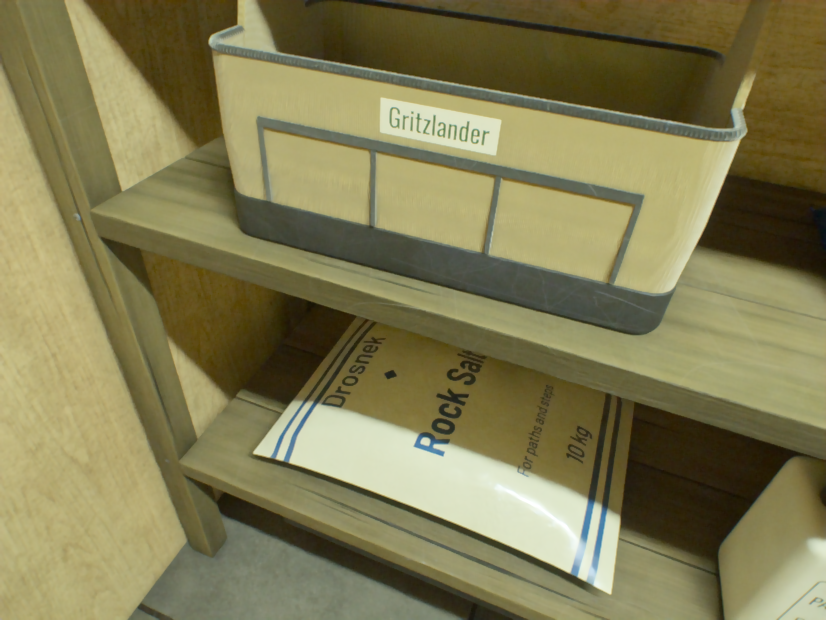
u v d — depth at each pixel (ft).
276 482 2.675
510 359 1.551
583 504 2.383
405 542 2.485
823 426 1.318
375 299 1.607
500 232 1.465
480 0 2.345
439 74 1.977
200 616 3.119
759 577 2.074
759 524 2.172
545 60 1.836
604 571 2.268
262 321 3.557
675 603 2.350
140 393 2.483
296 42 1.836
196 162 2.155
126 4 2.018
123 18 2.023
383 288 1.620
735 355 1.489
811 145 2.212
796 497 1.967
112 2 1.964
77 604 2.668
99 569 2.747
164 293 2.631
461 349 2.987
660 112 1.812
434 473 2.428
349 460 2.531
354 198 1.556
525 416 2.637
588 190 1.309
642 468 2.861
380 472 2.494
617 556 2.493
